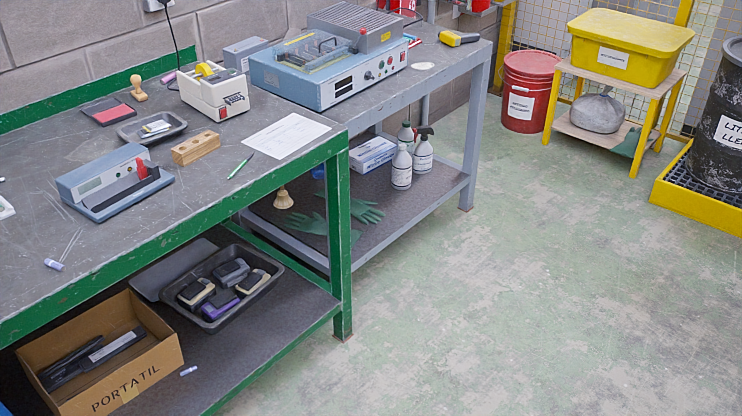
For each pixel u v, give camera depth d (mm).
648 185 3089
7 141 1743
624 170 3195
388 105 2095
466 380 2153
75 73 1874
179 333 2052
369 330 2333
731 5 2977
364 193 2681
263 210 2584
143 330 2003
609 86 3183
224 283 2190
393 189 2705
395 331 2329
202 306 2077
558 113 3677
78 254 1364
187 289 2124
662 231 2802
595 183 3102
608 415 2043
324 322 2138
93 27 1858
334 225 1988
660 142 3295
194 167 1639
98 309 1974
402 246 2717
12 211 1474
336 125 1817
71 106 1892
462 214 2900
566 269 2602
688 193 2828
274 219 2536
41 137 1761
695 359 2227
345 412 2050
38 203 1512
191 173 1617
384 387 2129
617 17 3104
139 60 2017
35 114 1818
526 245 2724
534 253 2682
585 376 2167
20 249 1377
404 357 2232
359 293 2488
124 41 1953
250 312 2127
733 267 2613
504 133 3491
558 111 3696
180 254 2358
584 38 2999
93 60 1901
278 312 2127
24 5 1692
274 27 2395
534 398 2095
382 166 2849
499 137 3456
